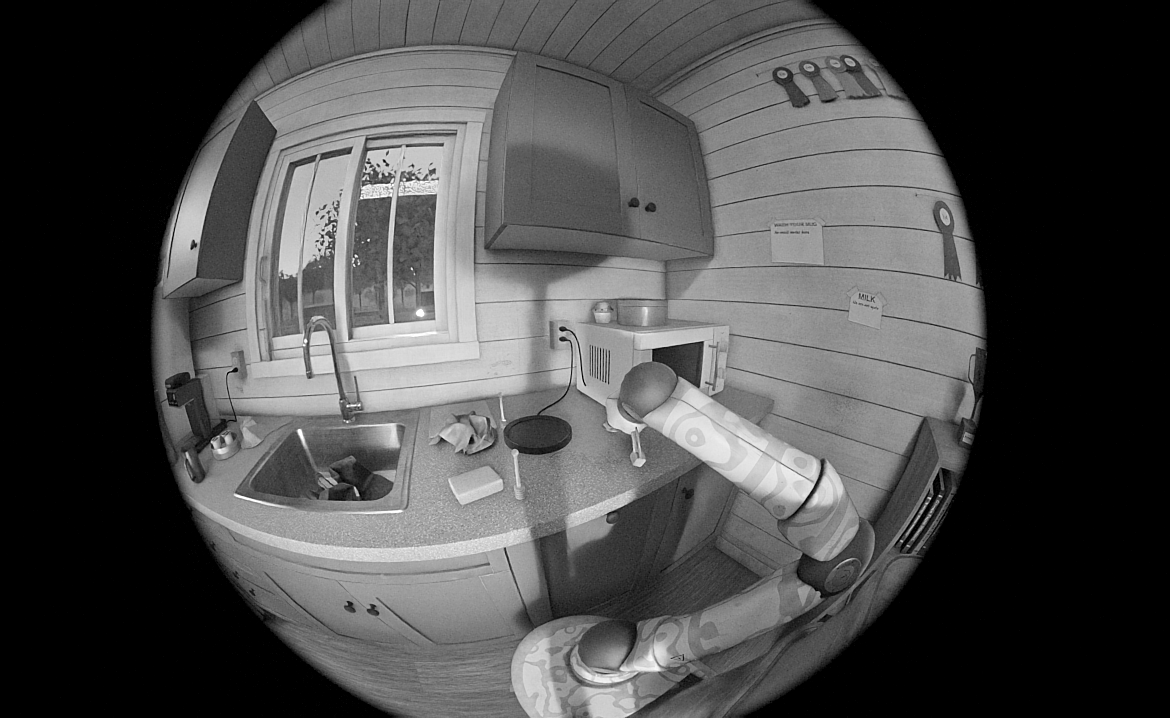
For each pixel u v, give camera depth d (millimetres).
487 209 779
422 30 381
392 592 271
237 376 384
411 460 496
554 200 629
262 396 487
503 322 932
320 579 183
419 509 352
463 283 831
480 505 391
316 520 226
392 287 770
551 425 691
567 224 647
